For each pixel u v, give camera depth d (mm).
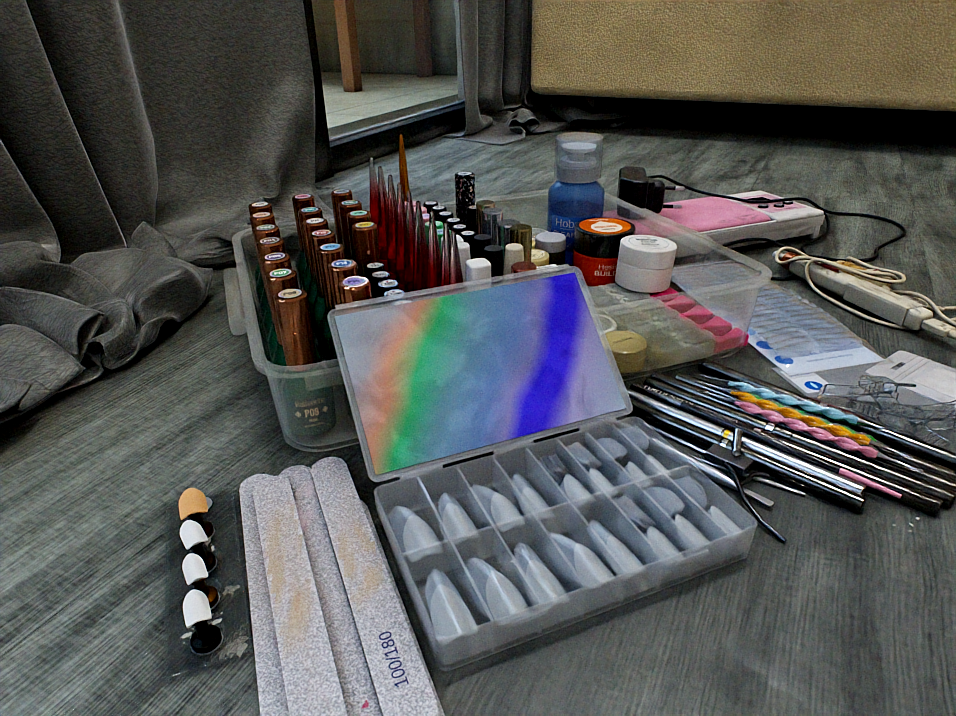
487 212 540
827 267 578
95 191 627
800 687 253
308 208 519
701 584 299
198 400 448
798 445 373
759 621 281
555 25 1203
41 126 566
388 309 370
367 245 476
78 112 623
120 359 491
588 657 267
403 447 345
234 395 453
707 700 249
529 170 1016
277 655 267
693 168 1003
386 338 363
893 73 1004
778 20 1042
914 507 337
